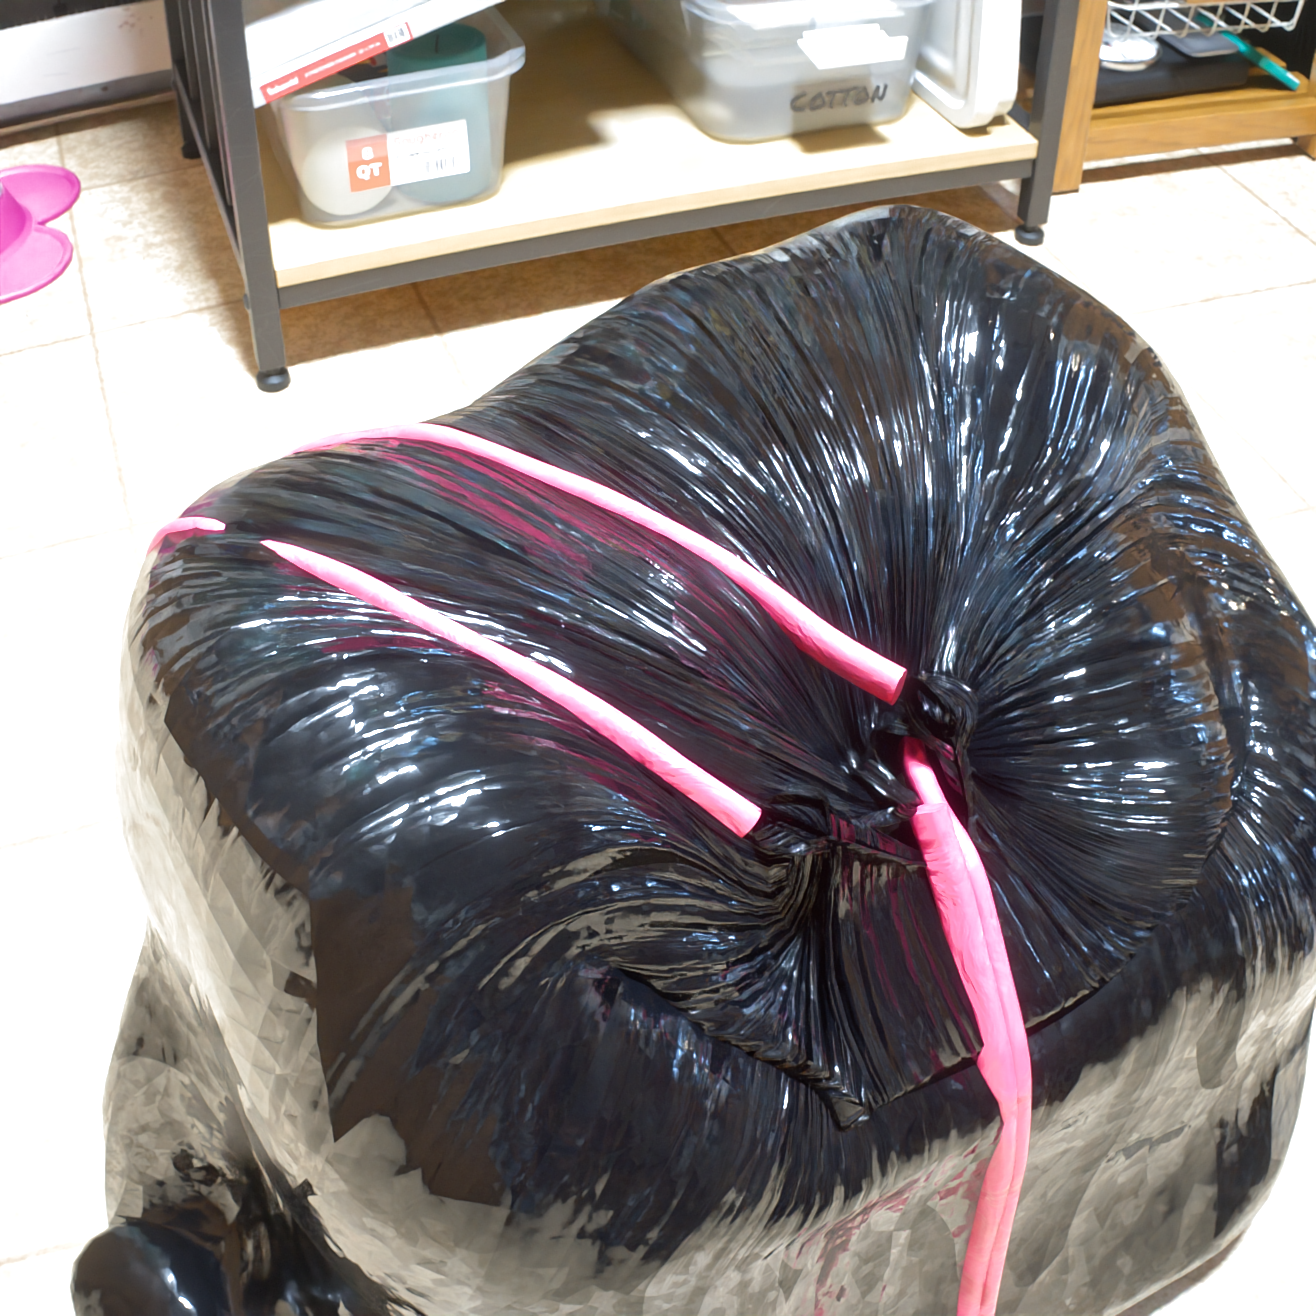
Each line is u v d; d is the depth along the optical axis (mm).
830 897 479
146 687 485
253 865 448
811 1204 470
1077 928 512
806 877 478
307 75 1056
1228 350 1241
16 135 1506
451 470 521
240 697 462
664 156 1244
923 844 489
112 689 962
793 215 1374
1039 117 1271
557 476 520
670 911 458
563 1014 441
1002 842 511
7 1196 717
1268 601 591
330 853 436
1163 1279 649
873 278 579
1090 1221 605
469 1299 455
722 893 469
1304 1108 758
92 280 1301
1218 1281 692
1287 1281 690
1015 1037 496
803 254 602
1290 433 1163
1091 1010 512
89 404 1173
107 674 971
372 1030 436
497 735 442
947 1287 565
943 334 564
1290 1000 576
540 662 465
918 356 555
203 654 472
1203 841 522
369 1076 438
